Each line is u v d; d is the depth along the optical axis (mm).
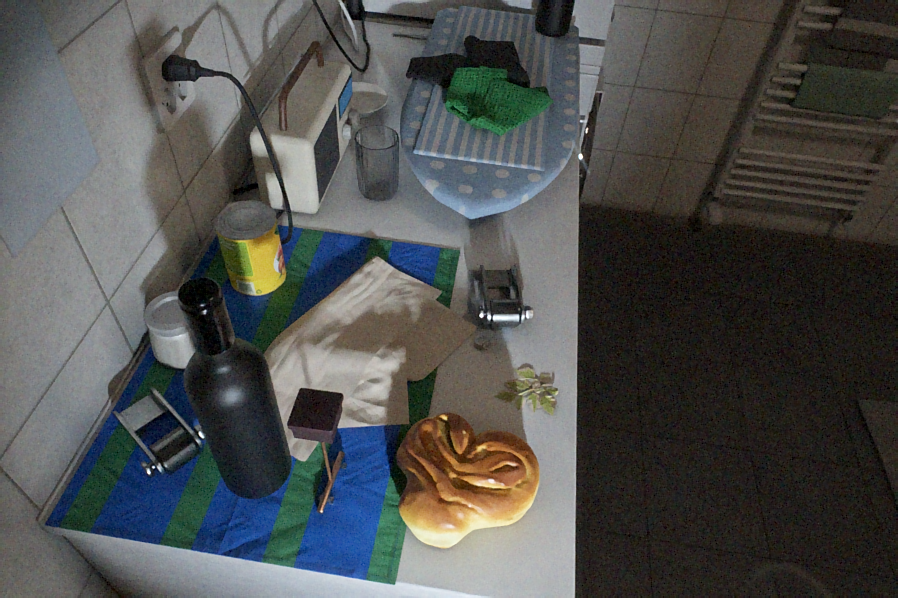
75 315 657
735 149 2128
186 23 791
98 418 720
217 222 805
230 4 901
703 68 2036
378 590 672
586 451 1753
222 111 923
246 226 803
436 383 783
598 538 1590
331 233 953
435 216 995
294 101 943
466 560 640
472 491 641
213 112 896
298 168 906
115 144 683
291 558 631
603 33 1403
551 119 1087
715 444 1790
